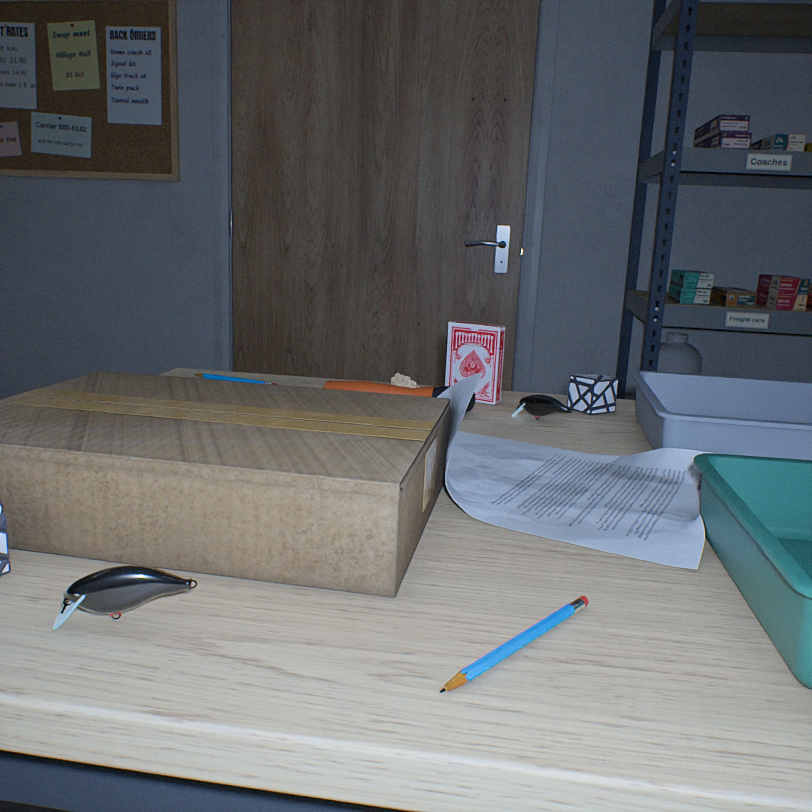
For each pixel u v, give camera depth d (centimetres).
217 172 252.1
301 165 249.2
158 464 42.9
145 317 268.4
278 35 241.3
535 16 229.4
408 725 31.4
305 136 247.0
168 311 266.7
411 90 239.2
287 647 36.8
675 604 42.8
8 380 281.6
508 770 29.3
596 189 237.7
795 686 35.3
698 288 194.6
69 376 277.7
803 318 189.1
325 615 40.0
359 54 239.1
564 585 44.6
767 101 225.3
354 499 41.2
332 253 254.2
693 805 28.5
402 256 251.1
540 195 239.1
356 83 241.1
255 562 43.1
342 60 240.2
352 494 41.2
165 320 267.6
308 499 41.7
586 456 70.6
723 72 225.3
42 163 260.4
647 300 202.0
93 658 35.1
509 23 230.9
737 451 65.1
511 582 44.7
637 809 28.8
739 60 224.0
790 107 224.7
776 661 37.3
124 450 44.1
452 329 91.2
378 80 240.0
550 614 39.9
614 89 230.6
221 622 38.8
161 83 248.7
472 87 236.5
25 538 45.6
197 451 44.5
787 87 223.7
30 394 56.4
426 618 40.2
